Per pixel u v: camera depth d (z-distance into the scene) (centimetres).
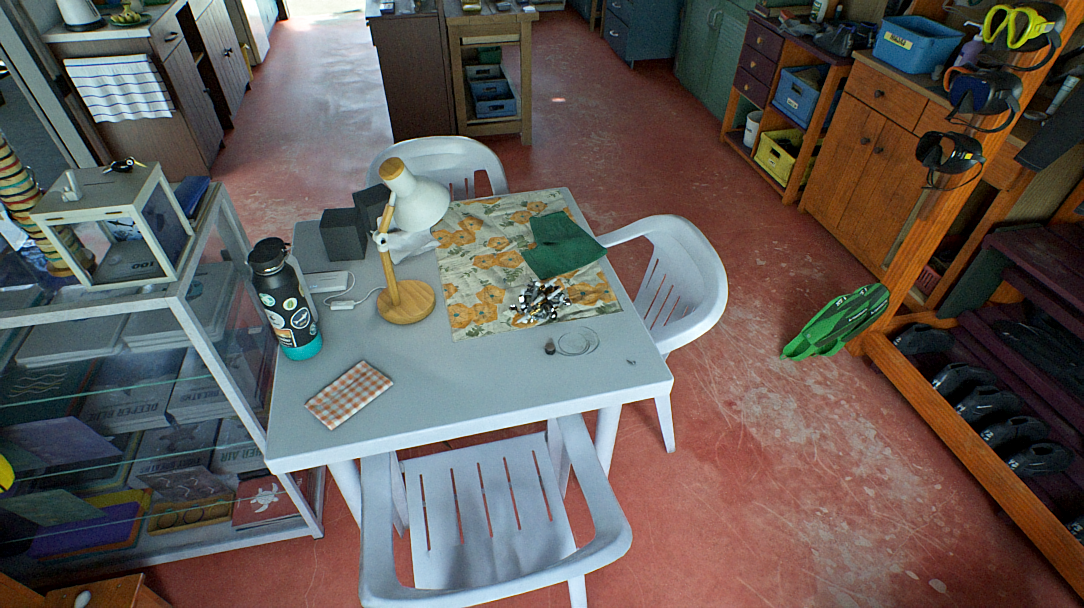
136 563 159.6
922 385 196.9
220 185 129.6
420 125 339.0
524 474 142.1
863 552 168.8
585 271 155.3
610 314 142.6
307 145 367.5
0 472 106.2
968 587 161.3
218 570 165.3
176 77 300.7
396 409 120.6
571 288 150.0
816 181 286.1
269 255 113.9
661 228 171.8
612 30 483.6
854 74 251.1
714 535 172.8
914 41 221.2
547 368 129.1
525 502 137.5
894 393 213.7
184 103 305.9
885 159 240.8
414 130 340.4
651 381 126.2
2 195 93.7
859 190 258.1
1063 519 167.3
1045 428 185.2
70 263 97.1
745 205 312.2
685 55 420.8
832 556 167.9
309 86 442.7
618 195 320.4
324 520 176.7
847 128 259.9
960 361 214.1
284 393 123.9
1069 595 159.6
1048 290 196.5
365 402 121.0
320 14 590.3
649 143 368.4
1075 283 170.8
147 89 288.0
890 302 206.3
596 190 324.5
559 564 96.9
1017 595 159.6
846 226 269.6
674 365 224.5
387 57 308.6
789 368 223.2
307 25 561.5
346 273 152.7
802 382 217.8
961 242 248.8
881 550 169.2
